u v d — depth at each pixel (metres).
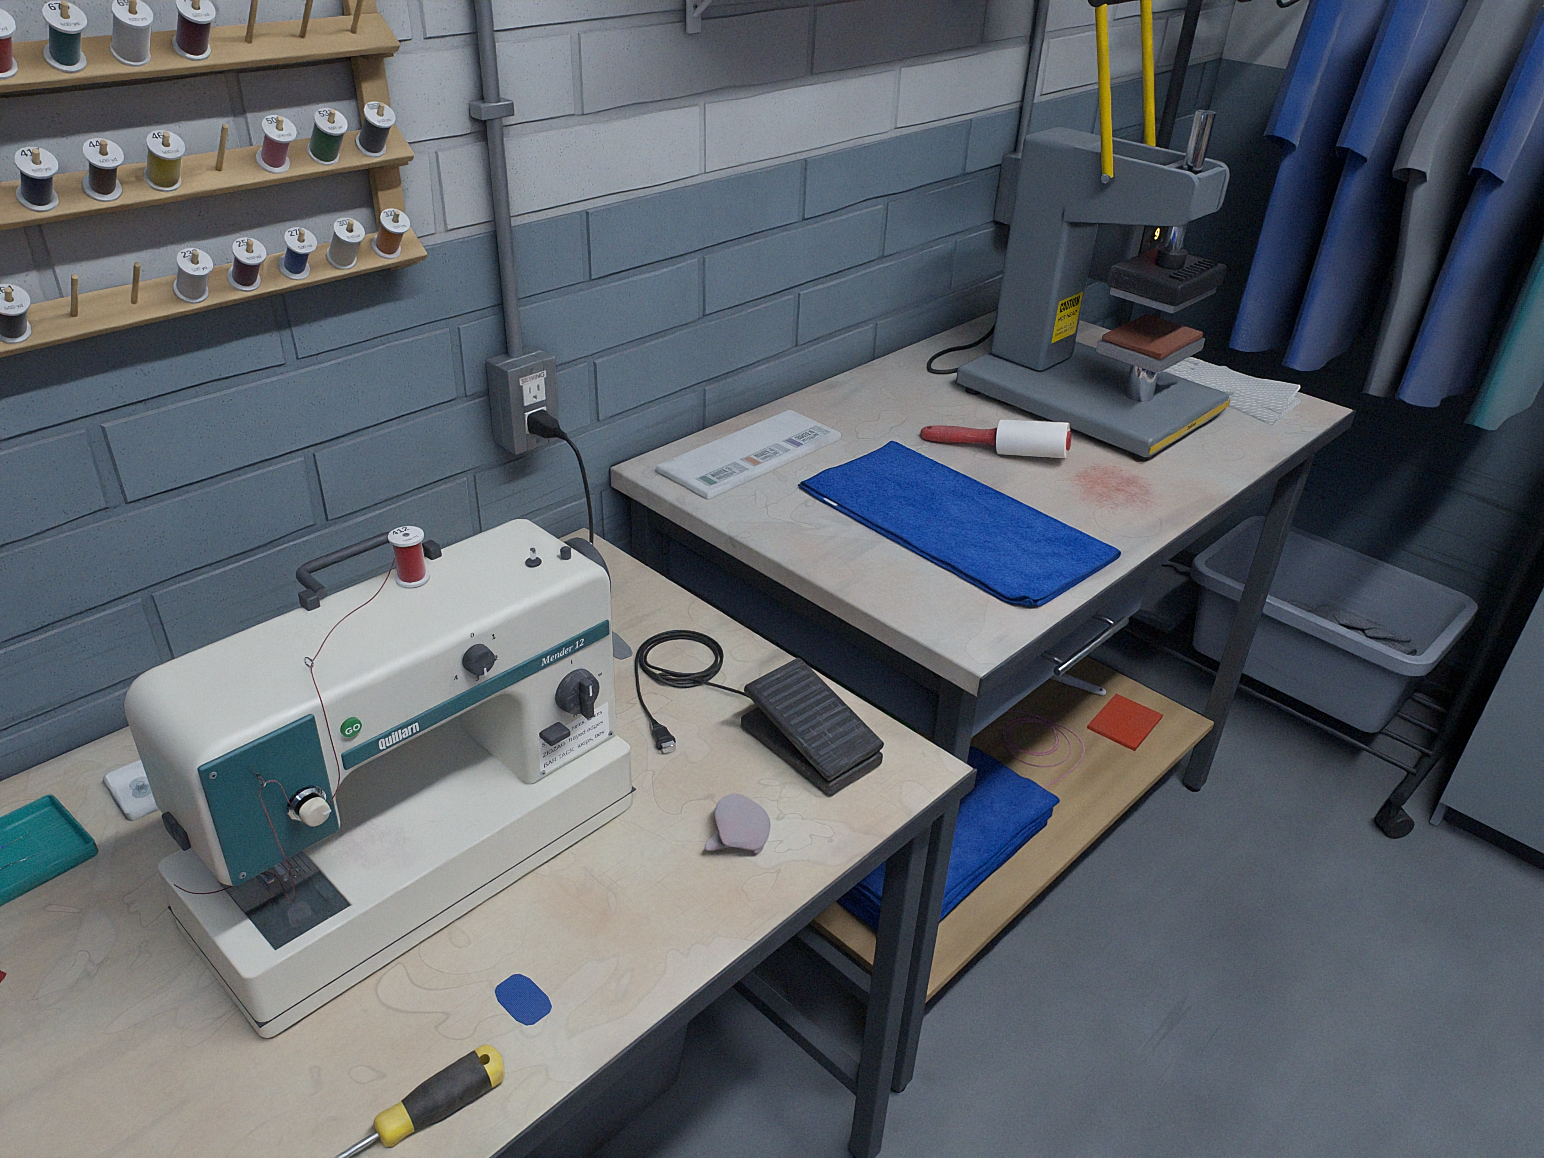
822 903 1.184
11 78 0.975
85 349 1.144
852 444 1.804
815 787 1.296
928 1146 1.786
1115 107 2.310
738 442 1.768
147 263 1.152
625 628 1.524
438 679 1.007
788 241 1.793
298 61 1.128
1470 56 1.780
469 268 1.411
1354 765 2.536
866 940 1.860
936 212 2.034
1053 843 2.049
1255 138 2.548
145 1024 1.026
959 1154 1.778
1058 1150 1.791
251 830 0.927
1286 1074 1.915
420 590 1.055
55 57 0.992
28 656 1.228
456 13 1.271
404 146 1.243
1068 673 2.448
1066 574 1.510
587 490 1.513
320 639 0.991
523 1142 0.961
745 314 1.791
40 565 1.198
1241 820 2.384
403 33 1.239
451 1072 0.964
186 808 0.922
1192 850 2.310
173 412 1.229
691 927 1.132
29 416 1.134
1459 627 2.363
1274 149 2.529
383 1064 1.002
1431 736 2.626
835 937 1.866
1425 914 2.204
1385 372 2.065
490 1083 0.971
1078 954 2.091
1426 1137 1.839
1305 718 2.458
